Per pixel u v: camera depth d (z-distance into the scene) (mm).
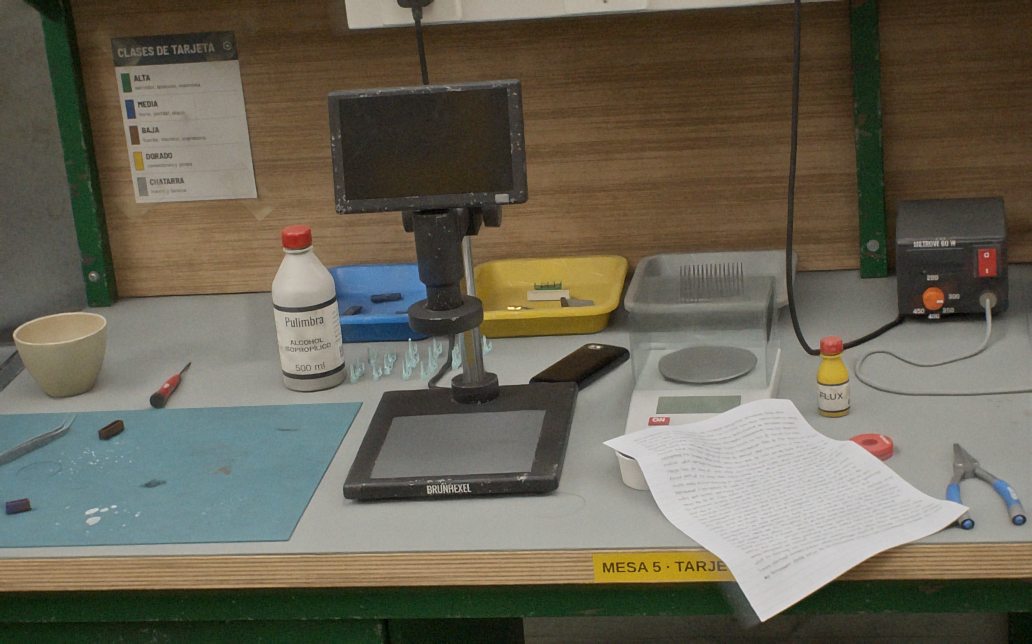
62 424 2303
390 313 2559
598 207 2581
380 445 2138
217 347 2517
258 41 2577
